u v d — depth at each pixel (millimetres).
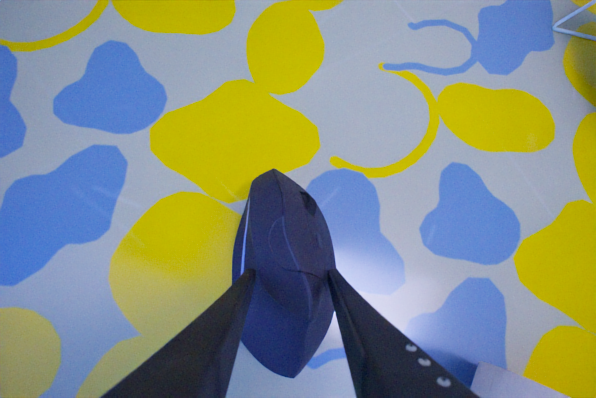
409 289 215
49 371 184
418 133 245
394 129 244
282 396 192
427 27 271
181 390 67
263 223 159
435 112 251
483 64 266
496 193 238
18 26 236
